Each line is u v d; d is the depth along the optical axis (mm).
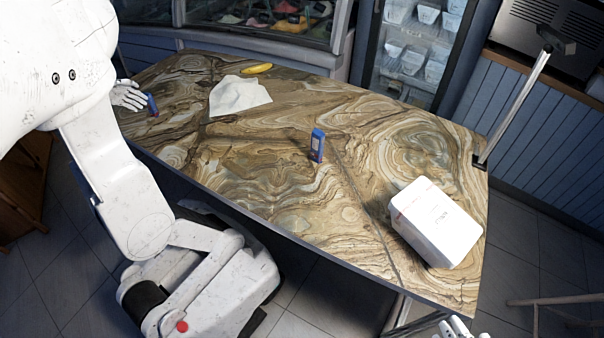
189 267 908
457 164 769
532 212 1435
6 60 78
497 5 780
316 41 1276
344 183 715
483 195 683
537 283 1101
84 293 1086
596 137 925
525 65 993
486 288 1125
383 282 545
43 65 104
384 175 735
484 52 1086
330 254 581
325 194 690
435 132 876
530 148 1235
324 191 697
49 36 107
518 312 1012
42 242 1258
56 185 1585
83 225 1368
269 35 1391
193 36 1622
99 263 1212
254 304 883
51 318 963
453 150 813
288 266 1266
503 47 1158
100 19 153
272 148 806
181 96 1028
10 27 80
